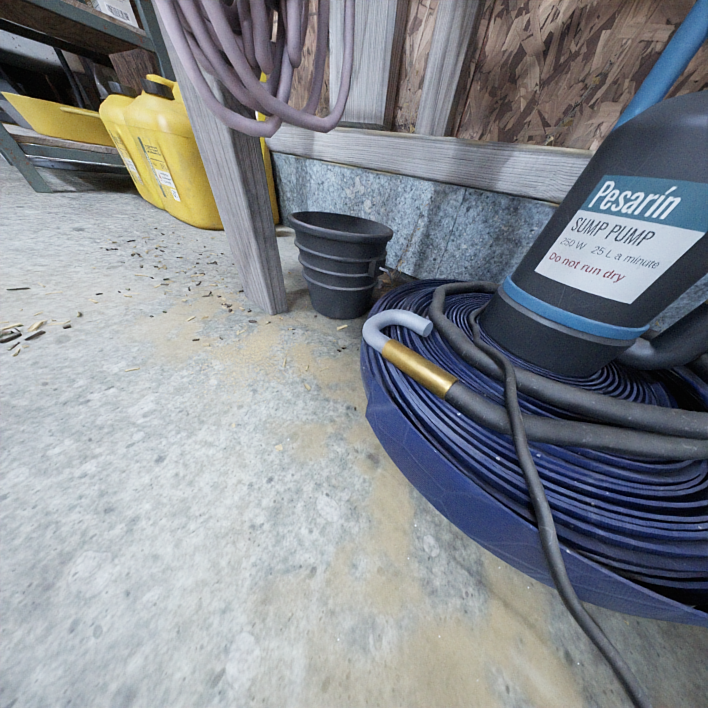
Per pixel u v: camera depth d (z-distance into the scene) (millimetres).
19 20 805
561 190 405
